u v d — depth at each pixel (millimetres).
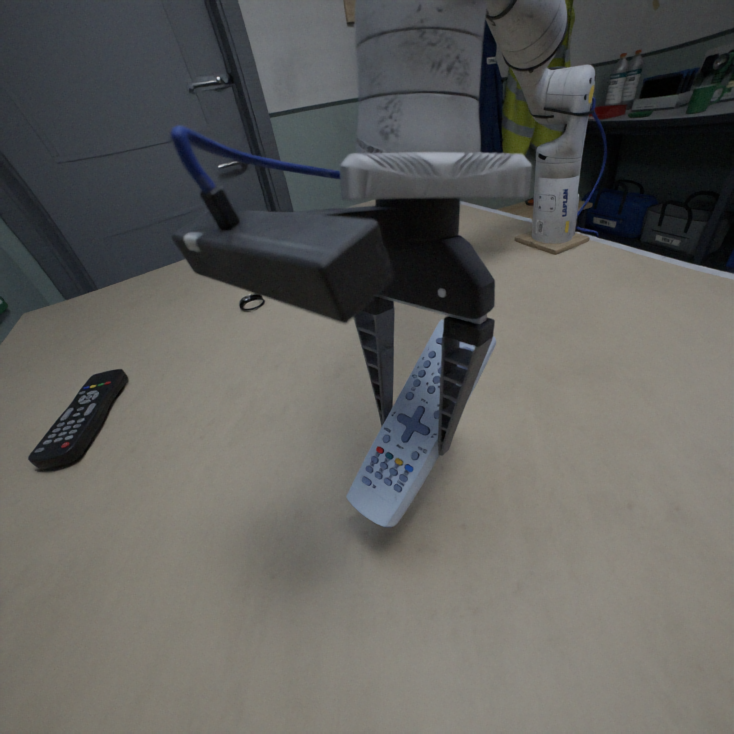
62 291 1427
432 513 360
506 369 514
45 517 412
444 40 168
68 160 1369
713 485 334
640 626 258
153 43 1330
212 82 1449
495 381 498
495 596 290
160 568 345
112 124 1381
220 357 640
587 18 1956
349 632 283
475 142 200
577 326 570
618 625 260
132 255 1632
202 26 1369
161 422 523
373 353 323
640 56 2111
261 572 332
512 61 538
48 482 456
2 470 486
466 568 312
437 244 224
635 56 2117
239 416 512
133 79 1349
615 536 312
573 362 505
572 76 622
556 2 466
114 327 812
